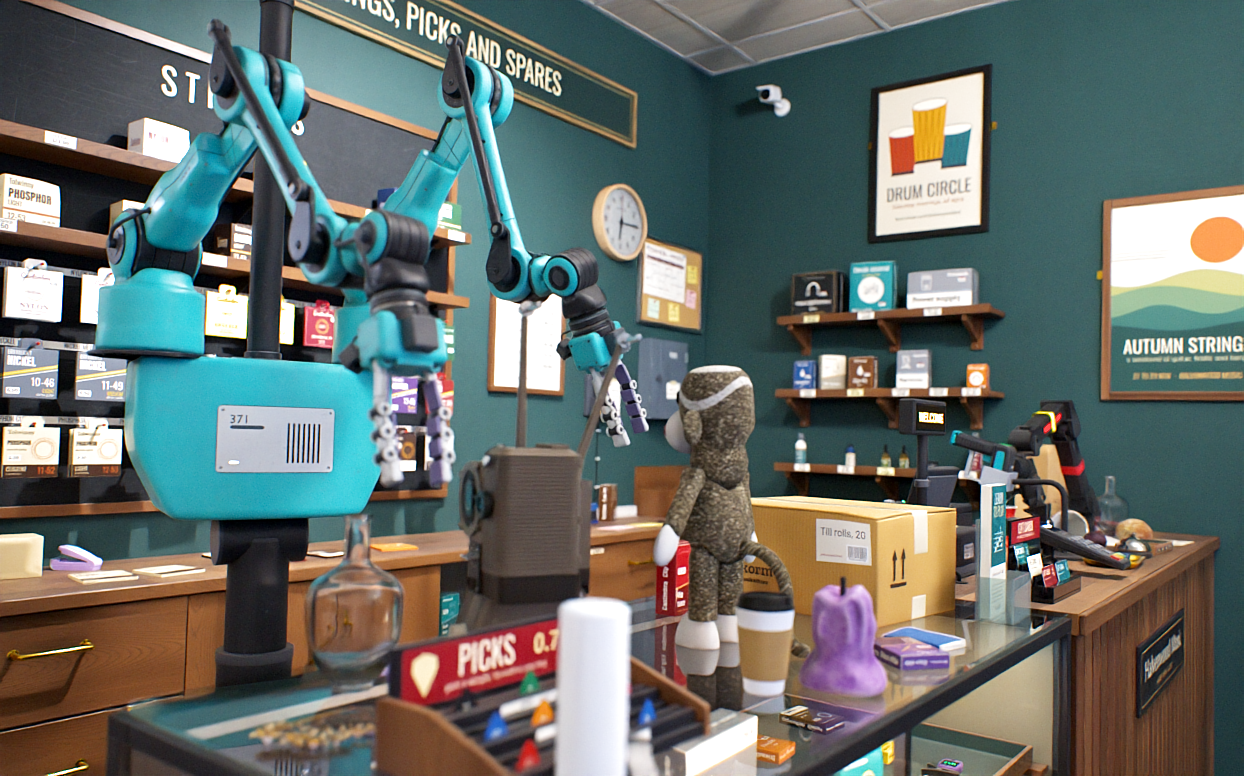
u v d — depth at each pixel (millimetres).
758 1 3644
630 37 3915
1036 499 2582
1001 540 1572
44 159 2126
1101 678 1758
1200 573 2845
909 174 3782
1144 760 2097
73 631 1844
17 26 2105
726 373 1268
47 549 2169
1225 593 3075
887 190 3836
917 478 1910
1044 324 3453
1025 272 3502
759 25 3856
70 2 2211
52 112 2161
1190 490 3148
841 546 1477
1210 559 3026
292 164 1091
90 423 2128
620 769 653
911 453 3737
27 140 1987
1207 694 2954
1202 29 3185
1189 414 3159
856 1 3614
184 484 1429
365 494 1584
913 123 3781
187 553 2429
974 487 3528
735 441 1275
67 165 2172
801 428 4037
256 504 1471
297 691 1064
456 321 3156
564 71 3568
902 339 3780
